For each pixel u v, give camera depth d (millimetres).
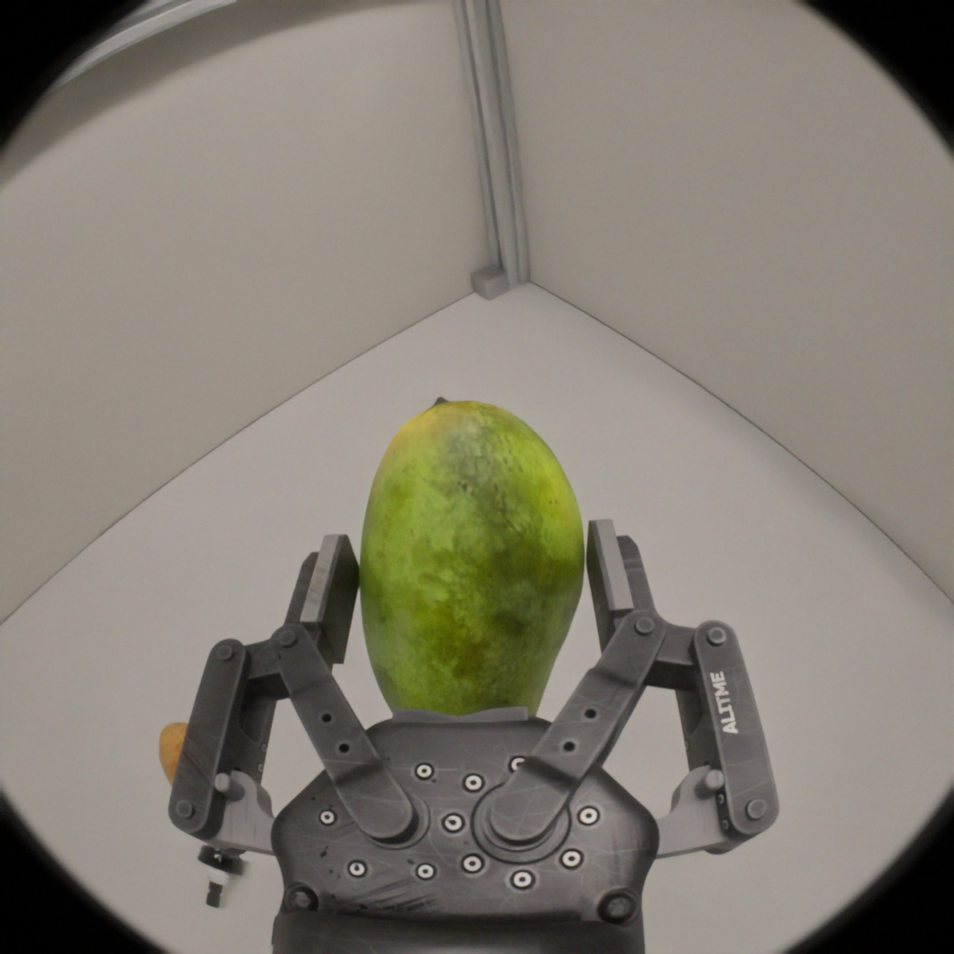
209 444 631
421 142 548
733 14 247
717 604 437
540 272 735
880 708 334
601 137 475
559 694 412
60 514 514
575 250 641
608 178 511
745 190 380
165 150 368
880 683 349
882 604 396
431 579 145
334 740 99
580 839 82
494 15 426
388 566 150
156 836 337
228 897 303
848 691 355
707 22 273
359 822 81
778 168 334
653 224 505
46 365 409
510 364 659
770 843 290
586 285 669
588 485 535
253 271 530
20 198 282
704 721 103
